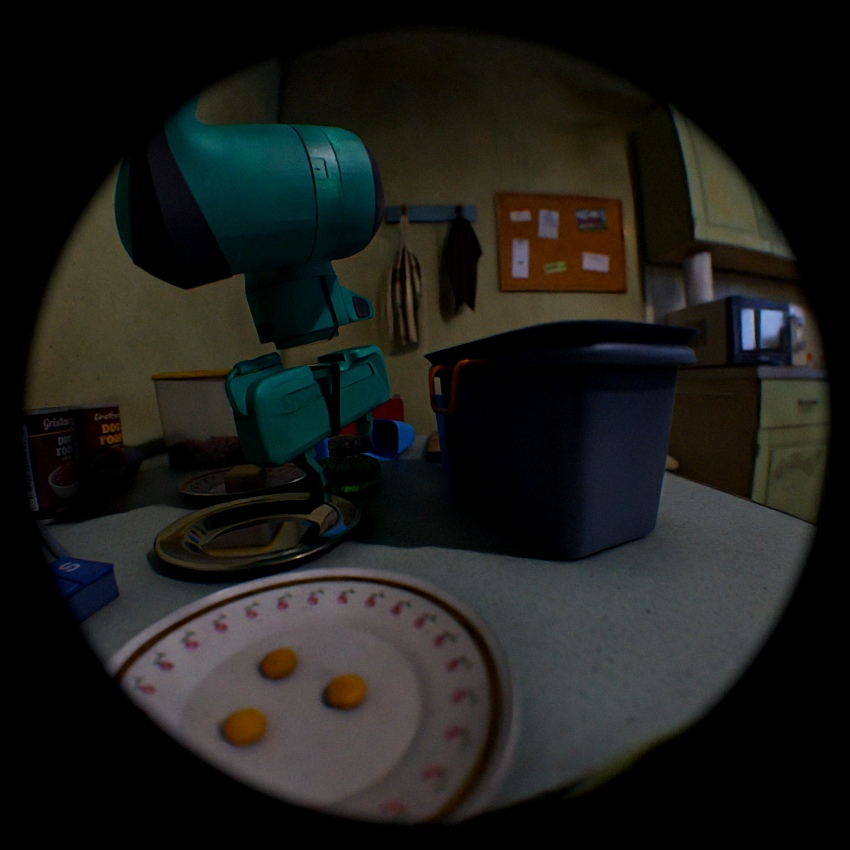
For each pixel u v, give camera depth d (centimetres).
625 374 19.3
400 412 111.2
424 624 14.2
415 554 23.0
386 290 152.2
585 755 8.8
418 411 158.4
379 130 144.4
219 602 15.0
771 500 107.8
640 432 20.9
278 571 21.1
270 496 32.5
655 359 18.7
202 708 10.2
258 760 8.5
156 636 12.3
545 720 10.4
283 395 29.6
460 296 147.2
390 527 27.7
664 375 20.6
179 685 10.8
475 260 146.7
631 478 21.4
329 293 31.4
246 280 30.4
